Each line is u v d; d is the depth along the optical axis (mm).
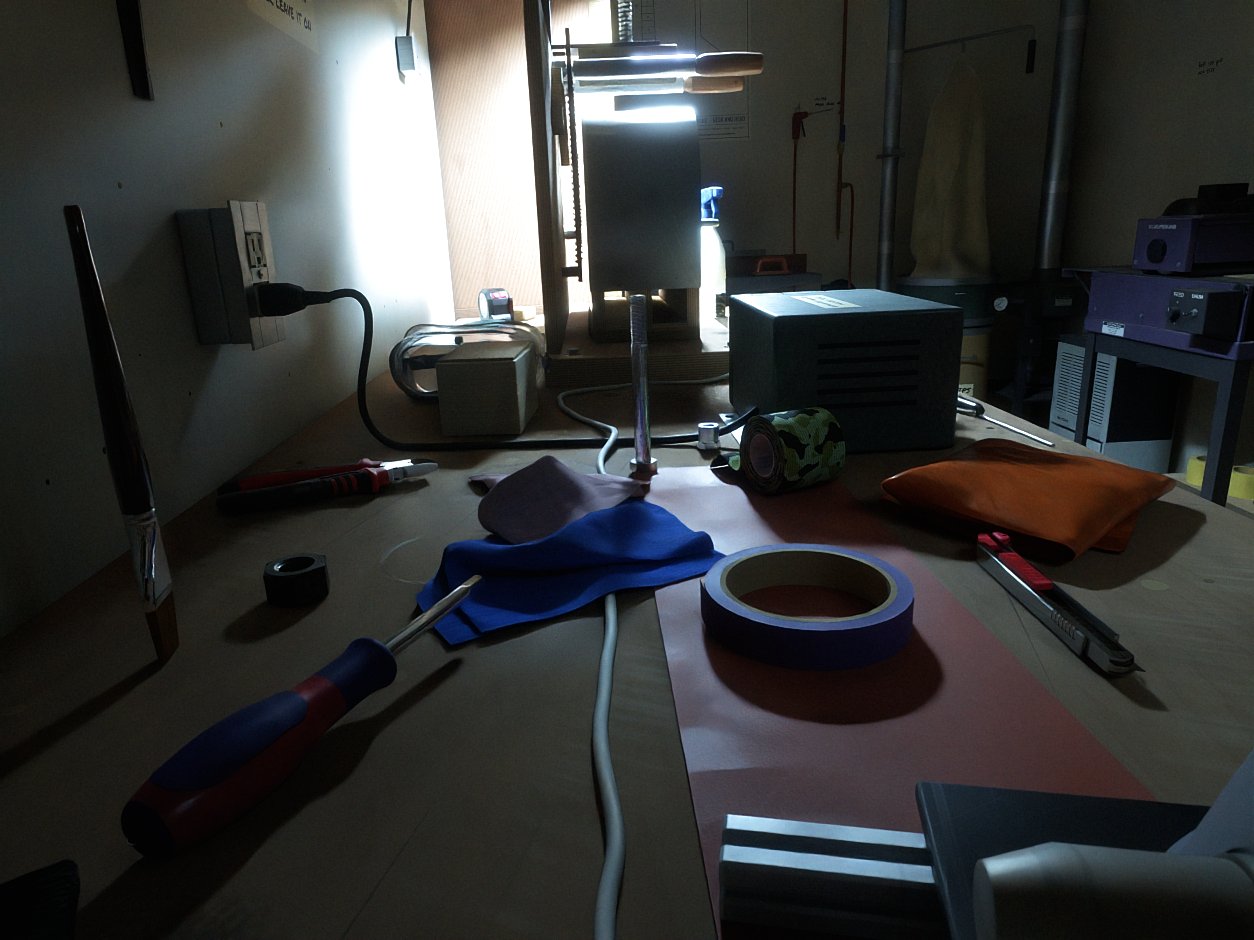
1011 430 709
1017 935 129
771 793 269
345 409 916
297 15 909
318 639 390
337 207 1023
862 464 630
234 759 259
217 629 404
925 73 3438
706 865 240
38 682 362
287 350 832
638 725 312
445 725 317
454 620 398
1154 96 2980
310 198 925
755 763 285
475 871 244
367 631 396
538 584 435
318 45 981
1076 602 371
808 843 221
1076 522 441
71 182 496
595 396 928
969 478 484
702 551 464
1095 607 389
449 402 757
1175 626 368
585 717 319
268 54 822
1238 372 1942
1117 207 3220
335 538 521
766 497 558
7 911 221
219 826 254
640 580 429
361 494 609
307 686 298
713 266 1716
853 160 3526
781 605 401
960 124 3161
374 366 1158
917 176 3555
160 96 607
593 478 550
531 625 395
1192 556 440
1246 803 140
